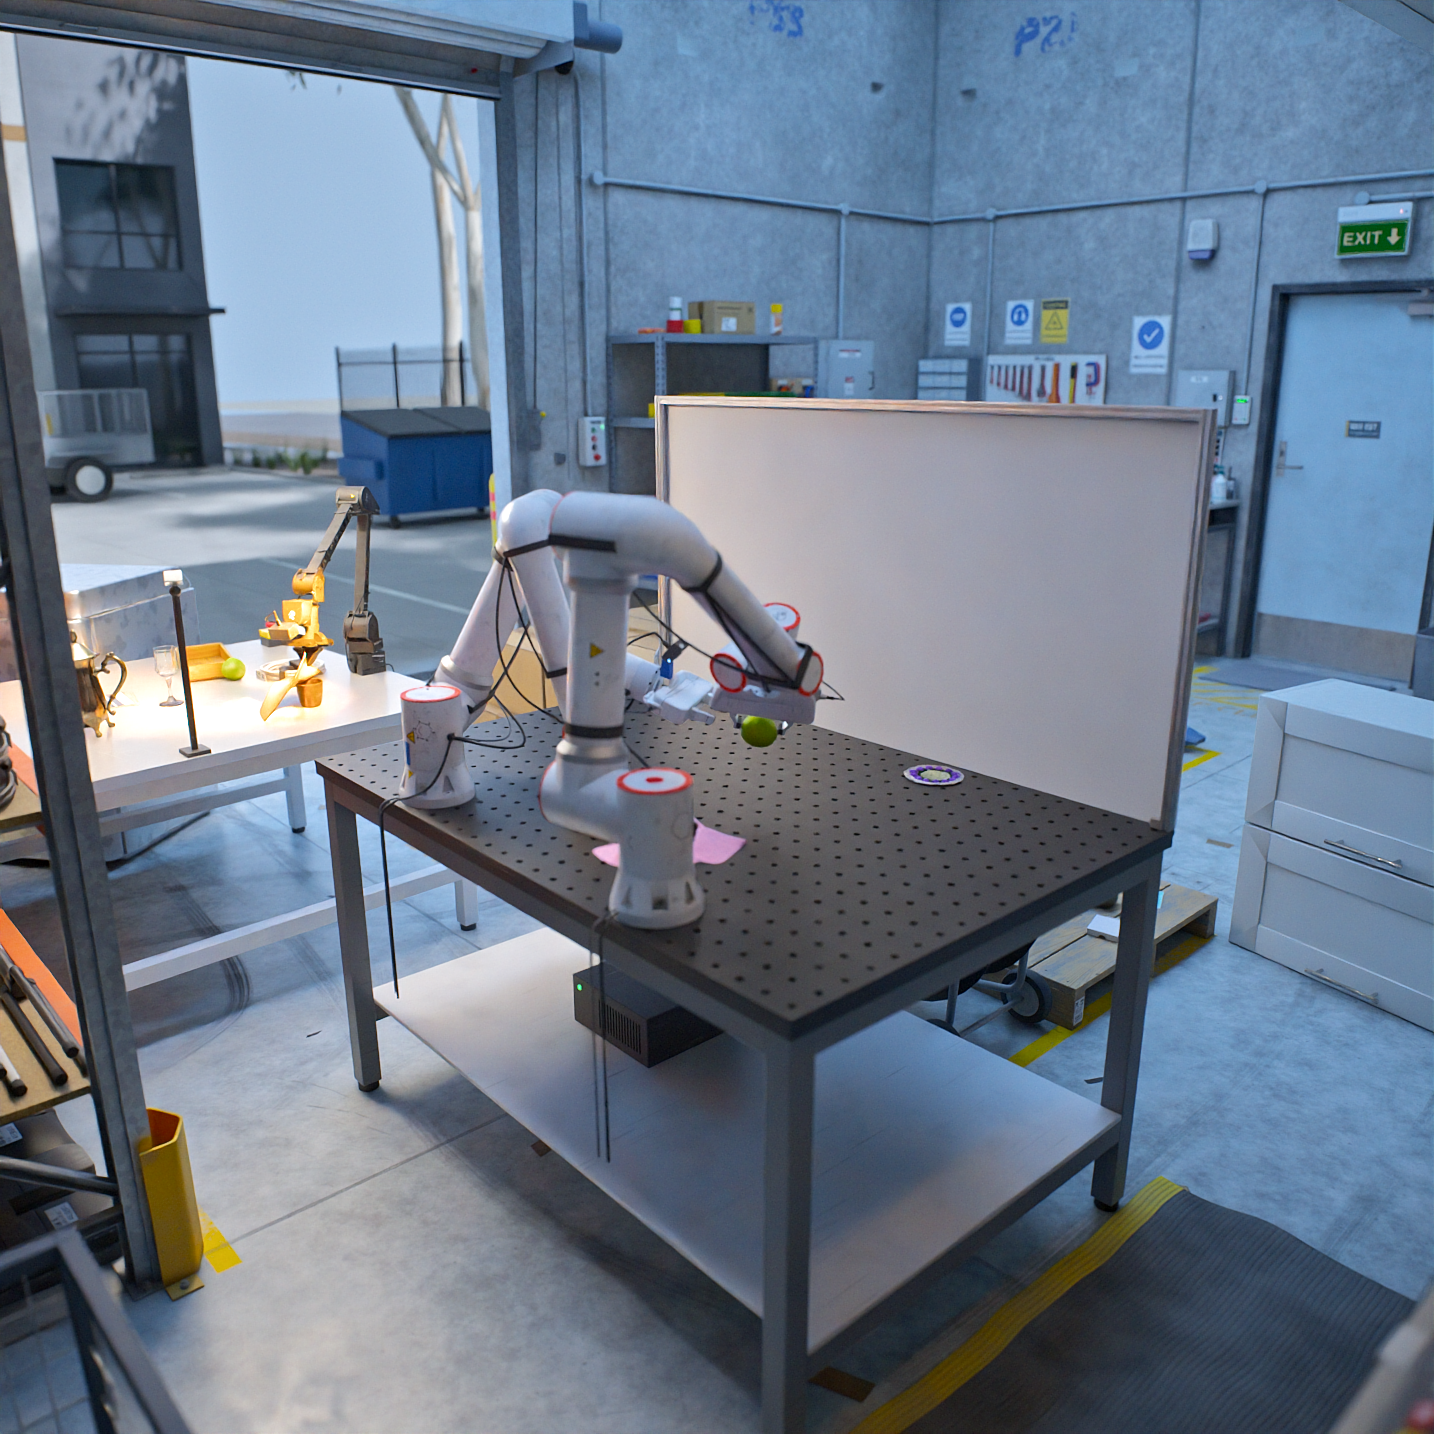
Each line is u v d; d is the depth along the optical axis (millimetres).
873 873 2014
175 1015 3162
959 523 2427
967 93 7619
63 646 1888
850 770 2541
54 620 1871
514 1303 2171
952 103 7682
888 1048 2565
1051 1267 2227
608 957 1884
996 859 2066
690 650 3151
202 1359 2035
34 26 4275
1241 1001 3196
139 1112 2123
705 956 1732
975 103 7560
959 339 7996
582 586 1821
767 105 6836
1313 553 6655
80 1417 1910
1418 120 5761
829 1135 2272
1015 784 2439
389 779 2494
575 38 5650
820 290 7418
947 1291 2192
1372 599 6466
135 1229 2173
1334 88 6012
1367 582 6469
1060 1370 1990
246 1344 2070
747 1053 2551
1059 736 2342
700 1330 2107
